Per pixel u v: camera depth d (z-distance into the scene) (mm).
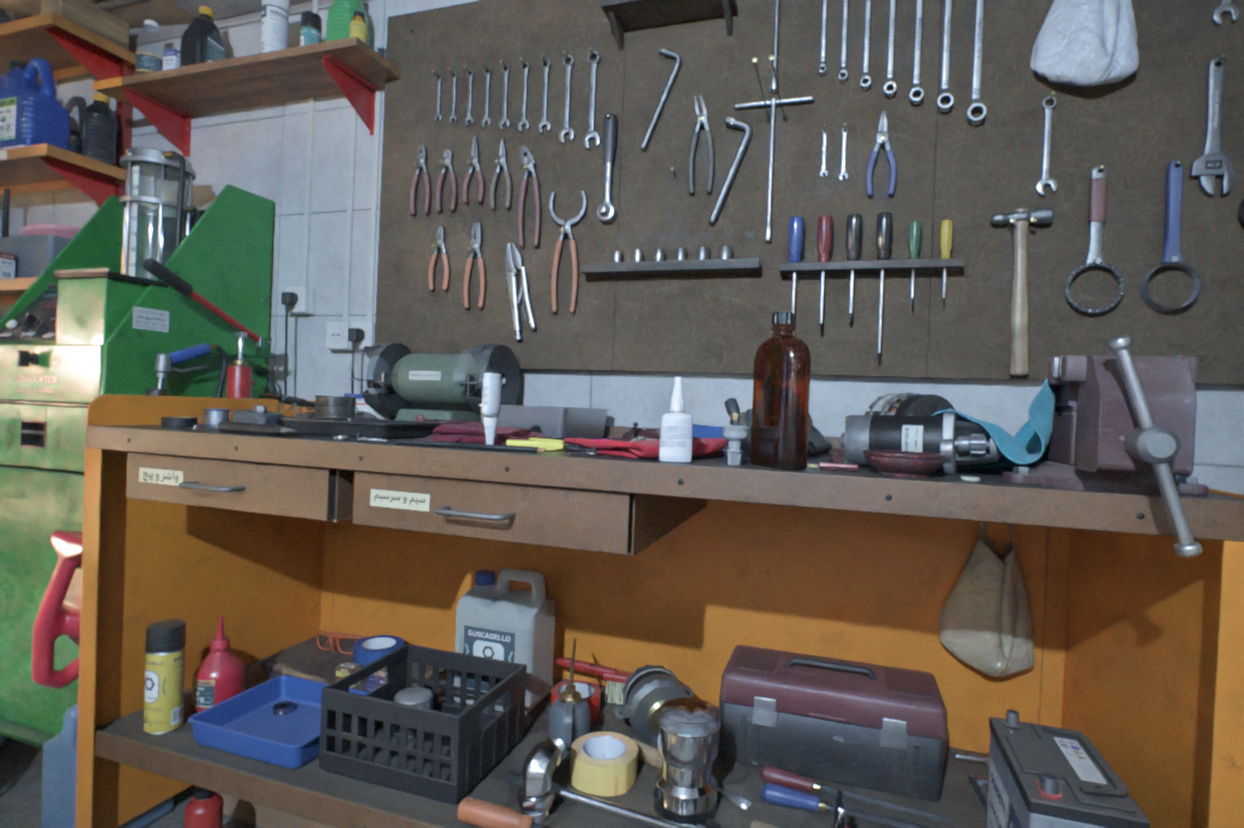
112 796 1287
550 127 1565
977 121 1270
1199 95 1176
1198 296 1175
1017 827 854
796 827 1039
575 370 1588
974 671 1305
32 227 1896
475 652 1408
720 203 1426
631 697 1297
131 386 1508
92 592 1214
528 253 1588
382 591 1740
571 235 1536
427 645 1696
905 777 1133
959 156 1298
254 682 1482
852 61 1361
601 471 902
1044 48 1213
